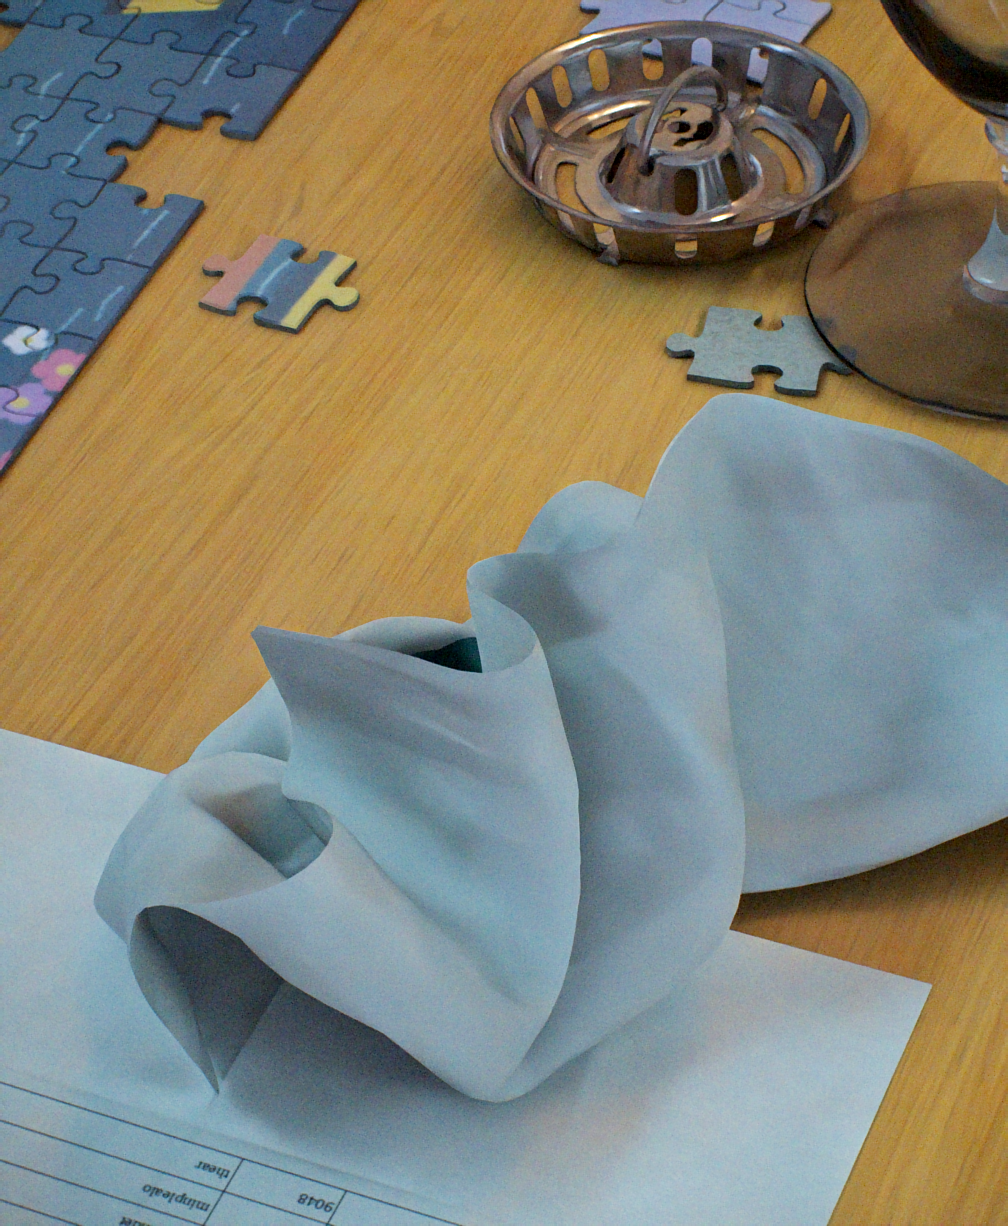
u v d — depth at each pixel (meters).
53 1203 0.587
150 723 0.673
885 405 0.736
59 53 0.843
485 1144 0.593
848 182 0.796
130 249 0.783
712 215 0.786
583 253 0.779
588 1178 0.587
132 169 0.809
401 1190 0.587
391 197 0.797
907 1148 0.590
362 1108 0.600
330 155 0.811
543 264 0.777
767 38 0.813
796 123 0.811
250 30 0.847
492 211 0.792
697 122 0.790
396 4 0.858
